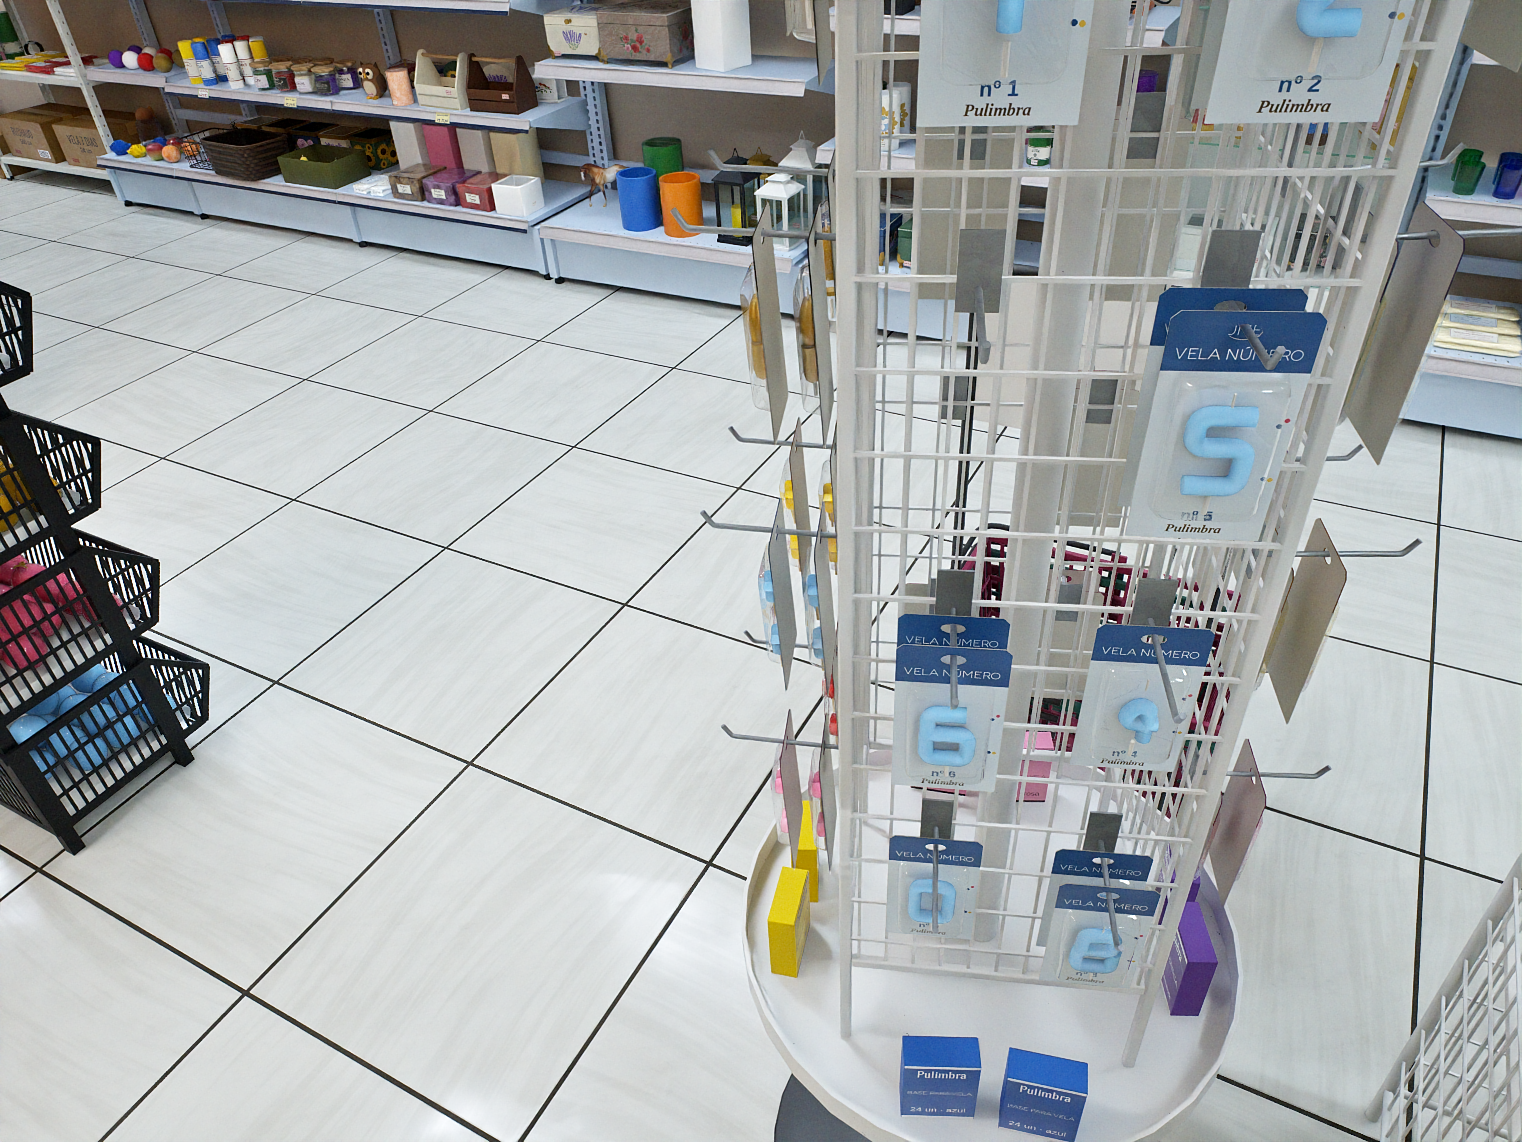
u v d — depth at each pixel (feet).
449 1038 4.881
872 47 1.545
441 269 12.741
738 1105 4.574
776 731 6.347
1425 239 1.837
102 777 5.851
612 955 5.186
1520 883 3.443
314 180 13.154
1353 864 5.410
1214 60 1.451
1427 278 1.820
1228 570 2.308
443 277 12.528
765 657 6.883
